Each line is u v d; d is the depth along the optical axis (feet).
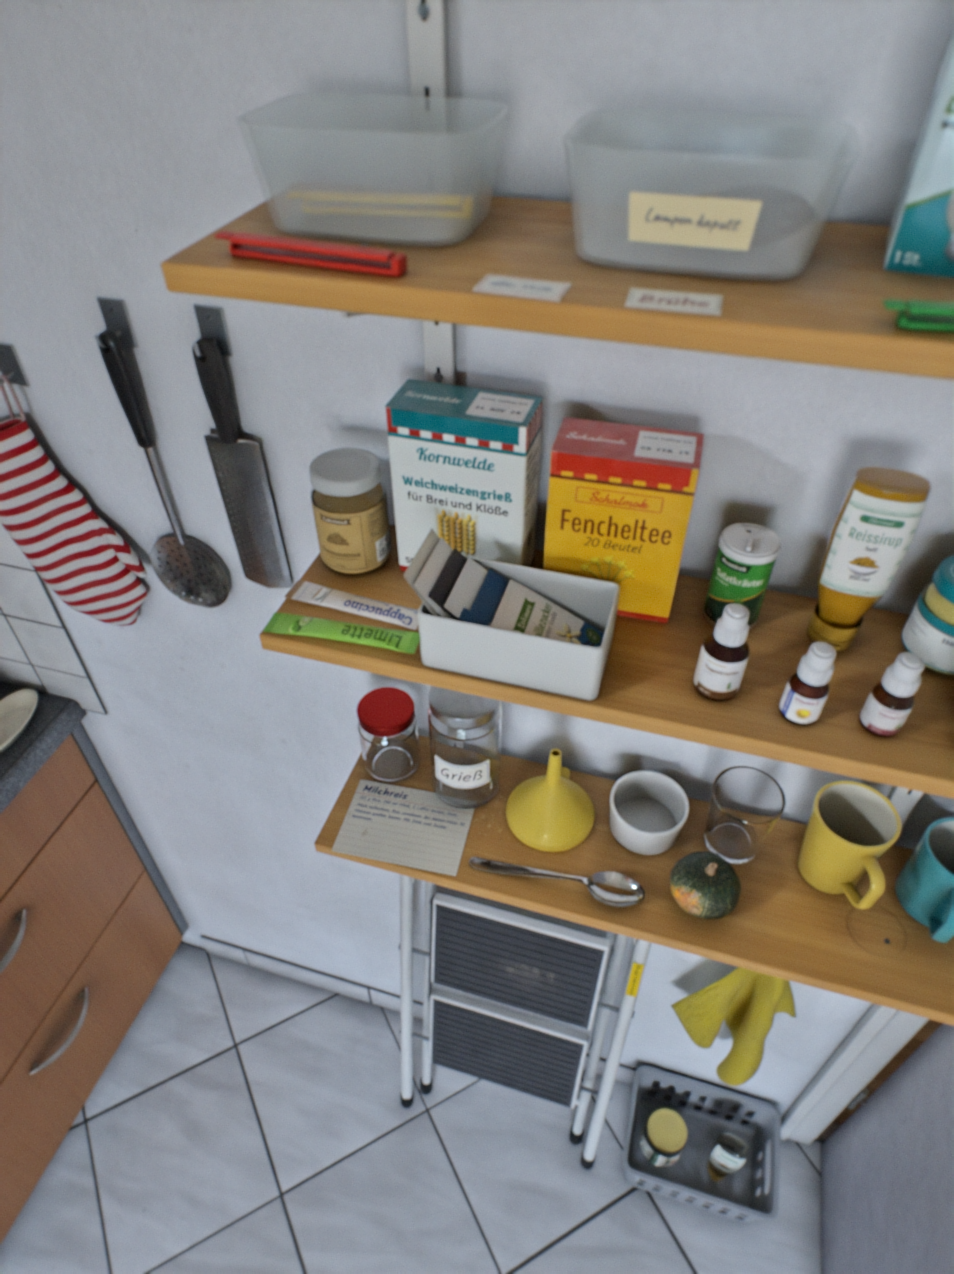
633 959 3.900
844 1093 4.512
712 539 2.432
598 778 3.275
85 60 2.034
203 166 2.127
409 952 4.402
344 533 2.376
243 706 3.776
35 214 2.367
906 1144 3.866
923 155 1.403
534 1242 4.790
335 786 4.013
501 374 2.274
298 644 2.290
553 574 2.206
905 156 1.680
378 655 2.249
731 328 1.374
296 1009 5.793
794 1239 4.789
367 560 2.459
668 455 2.026
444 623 2.077
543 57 1.749
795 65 1.634
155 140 2.118
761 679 2.168
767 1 1.582
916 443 2.065
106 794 4.655
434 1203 4.935
